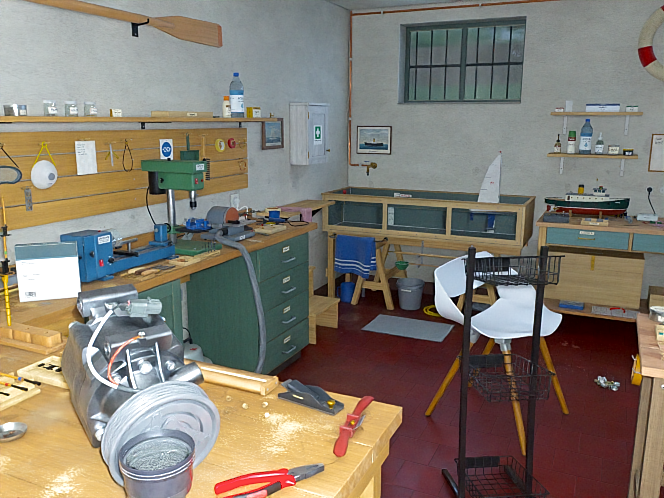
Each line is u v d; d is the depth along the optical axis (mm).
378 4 4866
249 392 1429
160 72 3098
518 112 4694
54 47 2510
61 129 2579
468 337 2268
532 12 4518
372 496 1357
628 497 2358
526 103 4657
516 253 4385
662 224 4070
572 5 4397
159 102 3112
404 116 5086
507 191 4843
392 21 4977
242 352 3356
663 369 1768
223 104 3349
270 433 1242
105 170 2798
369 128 5225
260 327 3023
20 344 1695
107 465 1126
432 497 2442
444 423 3038
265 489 1028
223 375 1475
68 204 2625
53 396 1405
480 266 2382
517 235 4289
